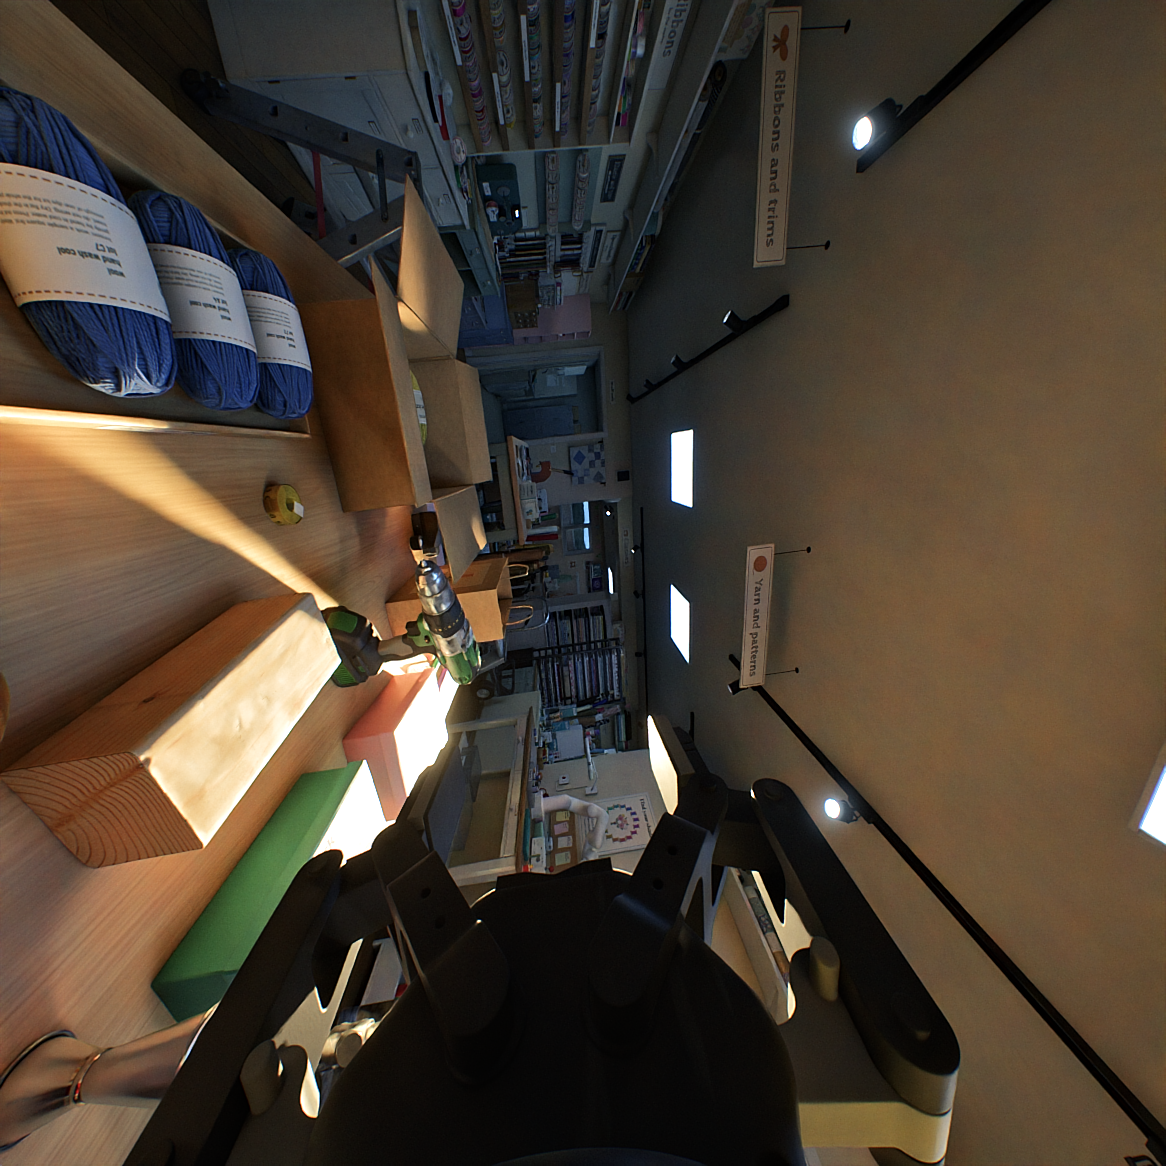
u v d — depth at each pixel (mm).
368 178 1415
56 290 245
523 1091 59
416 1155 54
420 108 1609
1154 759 815
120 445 317
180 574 357
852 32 1386
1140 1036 874
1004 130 974
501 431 8569
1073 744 946
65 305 249
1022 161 944
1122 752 862
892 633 1444
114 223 261
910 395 1289
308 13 1381
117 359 269
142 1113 292
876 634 1520
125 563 313
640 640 6487
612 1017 61
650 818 2717
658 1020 65
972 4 1018
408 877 89
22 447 258
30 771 235
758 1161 51
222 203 445
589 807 2513
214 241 353
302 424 521
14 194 229
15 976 234
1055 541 946
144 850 270
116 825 259
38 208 235
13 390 254
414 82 1478
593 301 5215
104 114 327
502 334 4609
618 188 3005
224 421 417
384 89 1513
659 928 70
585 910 83
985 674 1133
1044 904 1037
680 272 3233
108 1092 226
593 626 6625
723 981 69
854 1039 65
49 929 251
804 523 1902
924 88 1157
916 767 1393
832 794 1873
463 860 2580
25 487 258
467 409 962
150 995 304
